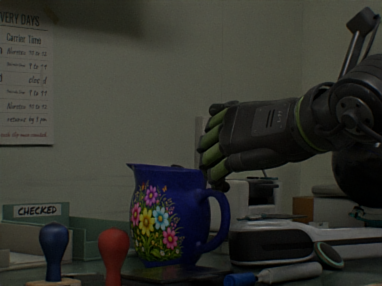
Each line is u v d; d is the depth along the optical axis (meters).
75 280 0.841
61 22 1.409
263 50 1.855
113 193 1.504
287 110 0.846
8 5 1.324
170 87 1.620
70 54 1.425
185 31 1.653
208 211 1.053
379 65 0.761
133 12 1.541
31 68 1.359
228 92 1.759
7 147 1.324
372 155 1.242
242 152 0.868
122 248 0.779
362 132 0.759
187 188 1.033
